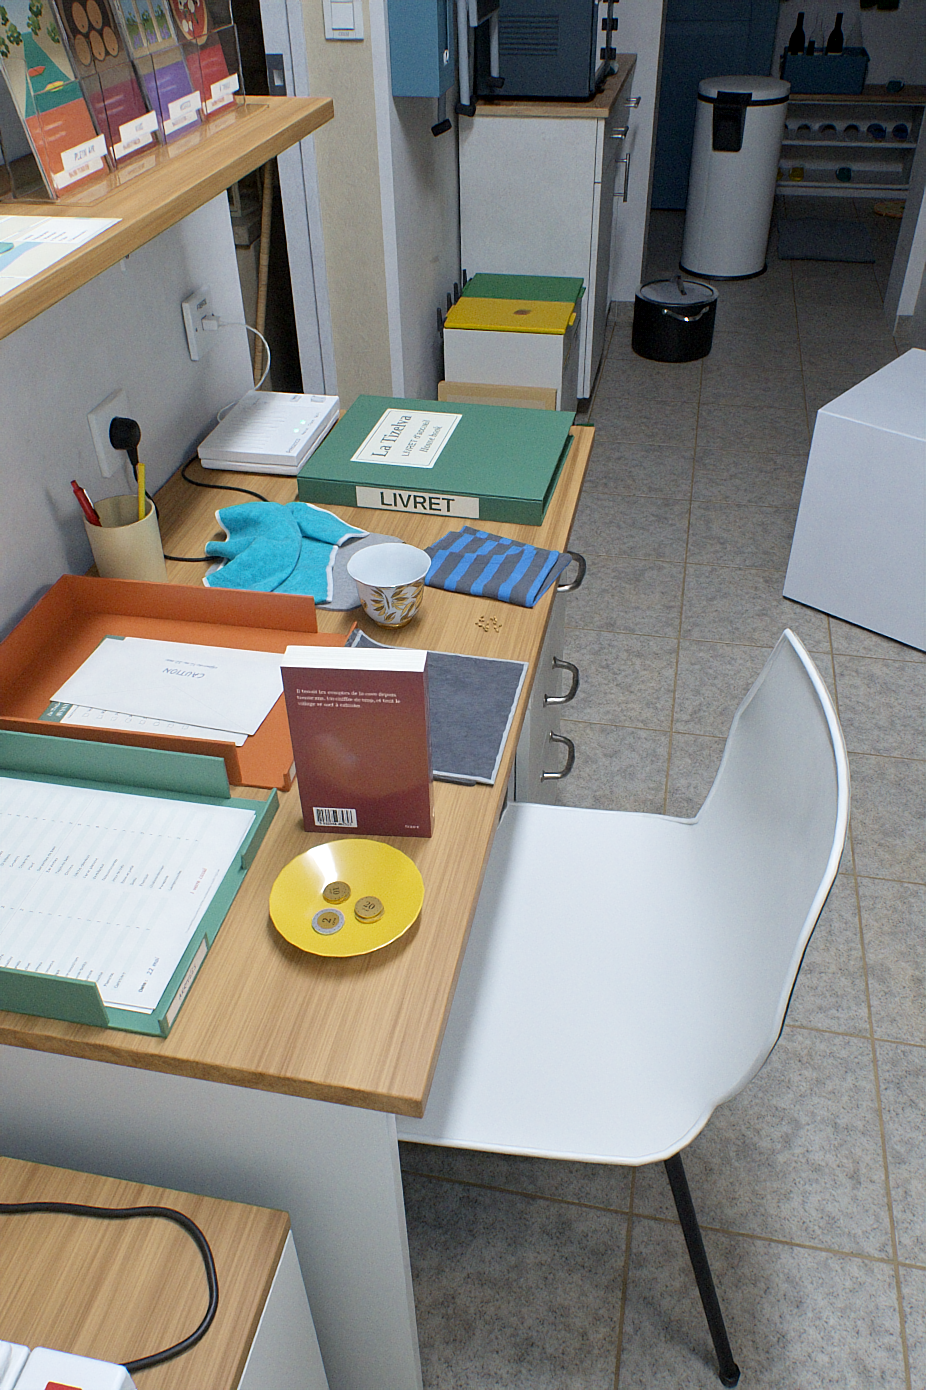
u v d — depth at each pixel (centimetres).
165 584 116.7
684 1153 149.5
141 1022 78.5
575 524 288.2
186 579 126.9
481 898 126.8
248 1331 74.6
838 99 519.1
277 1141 83.2
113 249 87.1
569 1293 135.2
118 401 132.4
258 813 95.3
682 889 125.1
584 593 261.6
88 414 127.6
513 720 105.6
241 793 98.0
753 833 114.8
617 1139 101.1
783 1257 138.3
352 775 89.4
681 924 121.9
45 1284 77.1
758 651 241.9
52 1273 77.7
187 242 147.9
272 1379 81.7
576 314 284.0
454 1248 139.8
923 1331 131.3
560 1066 109.0
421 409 155.1
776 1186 145.6
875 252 474.2
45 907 87.0
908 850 193.7
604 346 389.9
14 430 114.2
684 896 124.4
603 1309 133.7
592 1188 145.8
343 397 275.1
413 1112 74.9
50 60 94.2
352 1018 79.0
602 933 123.1
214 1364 72.9
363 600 115.3
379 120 233.9
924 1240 139.8
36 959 82.8
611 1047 111.0
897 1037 163.5
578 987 117.5
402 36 225.7
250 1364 75.7
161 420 146.2
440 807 96.2
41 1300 76.3
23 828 94.0
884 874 189.3
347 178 242.5
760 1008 98.9
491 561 127.5
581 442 154.5
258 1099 79.9
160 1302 76.1
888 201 540.6
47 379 119.1
